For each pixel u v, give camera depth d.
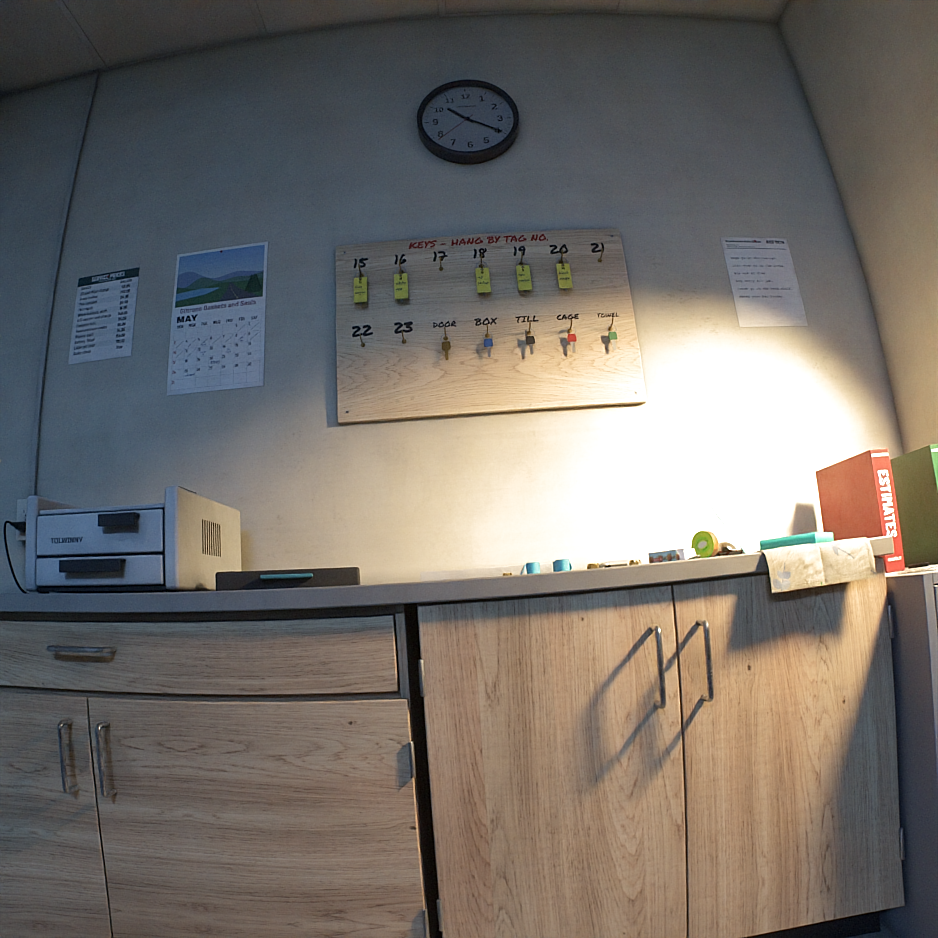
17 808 1.003
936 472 1.264
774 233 1.738
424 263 1.712
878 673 1.027
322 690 1.051
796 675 1.033
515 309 1.681
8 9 1.618
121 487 1.630
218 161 1.818
